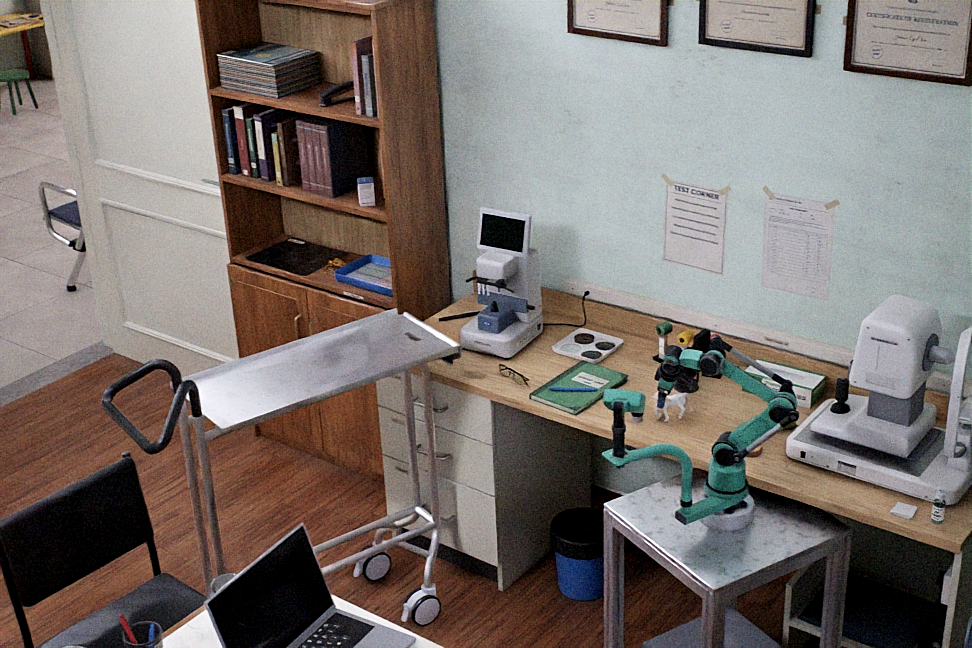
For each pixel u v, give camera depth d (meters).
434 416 4.184
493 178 4.423
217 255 5.281
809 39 3.544
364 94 4.295
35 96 9.955
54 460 5.194
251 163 4.743
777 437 3.666
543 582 4.364
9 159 8.618
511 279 4.179
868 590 3.959
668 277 4.139
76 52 5.336
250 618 2.851
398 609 4.269
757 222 3.872
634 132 4.014
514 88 4.229
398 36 4.177
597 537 4.338
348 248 4.944
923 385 3.436
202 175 5.152
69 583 3.426
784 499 3.511
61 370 5.885
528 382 4.012
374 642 2.947
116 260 5.731
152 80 5.118
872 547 4.053
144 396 5.635
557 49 4.072
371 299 4.562
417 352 3.897
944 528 3.250
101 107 5.381
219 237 5.231
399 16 4.159
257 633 2.863
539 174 4.298
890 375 3.346
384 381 4.267
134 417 5.475
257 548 4.605
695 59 3.795
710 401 3.861
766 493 3.540
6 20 9.874
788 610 3.850
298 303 4.778
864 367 3.383
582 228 4.273
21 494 4.982
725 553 3.308
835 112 3.596
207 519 4.779
